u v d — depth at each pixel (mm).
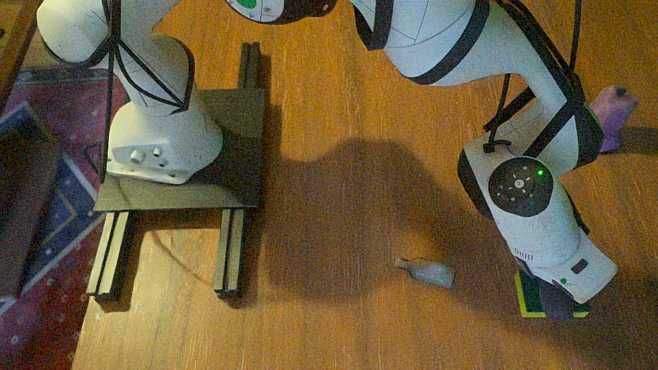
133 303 841
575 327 800
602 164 975
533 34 518
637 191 939
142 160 889
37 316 1779
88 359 791
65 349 1711
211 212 936
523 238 579
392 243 891
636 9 1232
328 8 464
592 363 768
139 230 919
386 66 1142
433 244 888
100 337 810
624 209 918
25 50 1736
